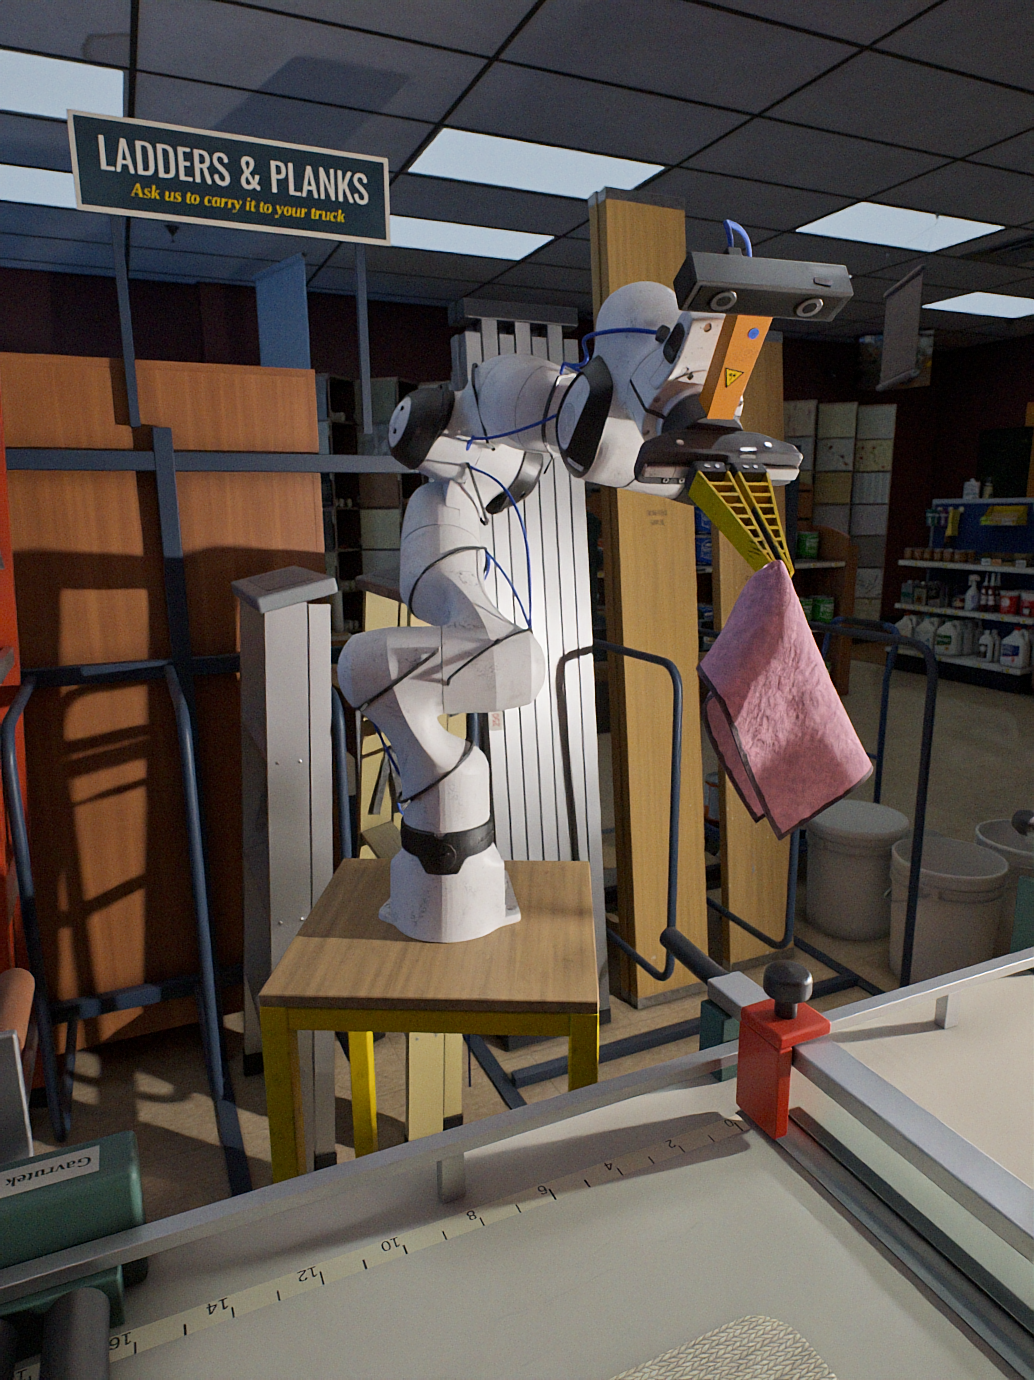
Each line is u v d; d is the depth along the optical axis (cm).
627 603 225.9
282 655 156.5
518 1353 46.8
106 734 195.2
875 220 510.6
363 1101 140.3
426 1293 50.5
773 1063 60.9
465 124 377.2
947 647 679.2
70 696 190.8
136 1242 48.8
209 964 160.4
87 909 200.5
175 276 617.7
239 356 652.5
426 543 112.5
